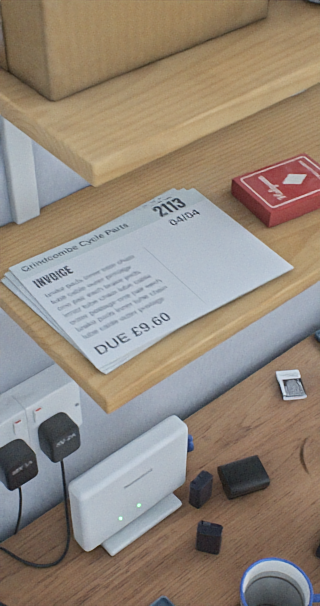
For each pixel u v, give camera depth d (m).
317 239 0.795
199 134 0.547
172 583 1.045
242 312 0.722
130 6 0.544
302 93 0.990
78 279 0.741
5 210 0.801
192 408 1.274
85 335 0.692
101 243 0.777
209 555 1.073
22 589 1.037
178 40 0.590
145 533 1.095
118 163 0.511
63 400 0.971
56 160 0.809
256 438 1.208
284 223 0.812
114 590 1.038
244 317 0.721
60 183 0.829
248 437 1.209
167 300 0.723
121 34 0.552
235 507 1.125
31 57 0.539
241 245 0.777
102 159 0.501
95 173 0.503
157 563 1.065
